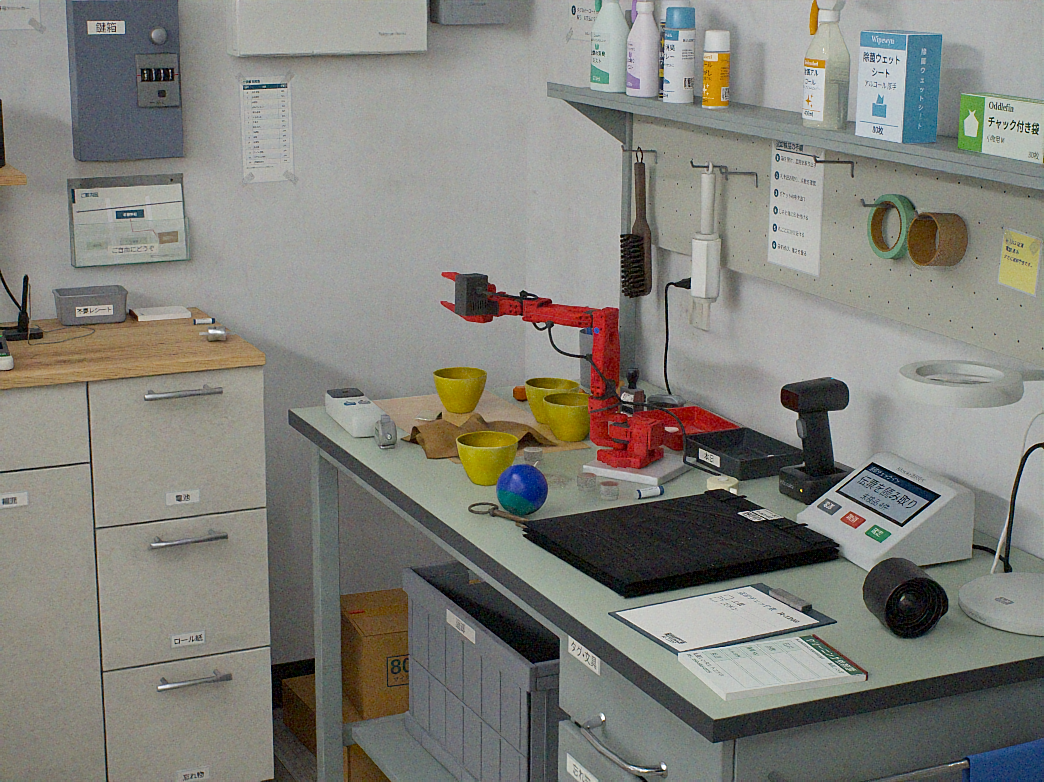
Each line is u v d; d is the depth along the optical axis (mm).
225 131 3852
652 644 2354
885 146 2606
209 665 3585
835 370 3136
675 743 2288
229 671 3606
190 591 3535
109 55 3650
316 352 4046
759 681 2215
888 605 2384
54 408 3346
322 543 3504
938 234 2796
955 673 2272
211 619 3566
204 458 3488
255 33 3746
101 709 3512
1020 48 2640
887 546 2609
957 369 2374
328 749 3606
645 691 2278
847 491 2772
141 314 3766
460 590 3588
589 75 3844
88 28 3621
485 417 3433
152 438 3436
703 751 2226
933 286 2819
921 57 2651
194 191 3853
